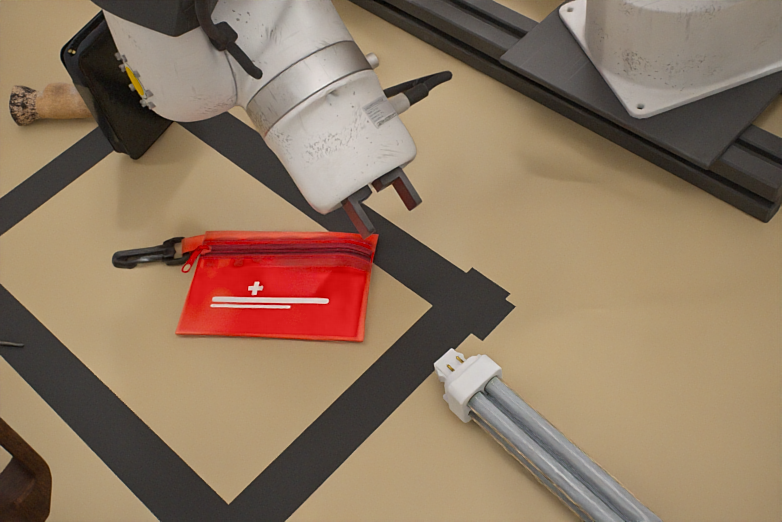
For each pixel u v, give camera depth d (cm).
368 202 68.1
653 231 62.8
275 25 50.3
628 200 64.7
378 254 65.1
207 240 67.0
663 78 62.3
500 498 53.6
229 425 59.0
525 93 71.6
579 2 69.8
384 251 65.2
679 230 62.6
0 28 86.9
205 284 64.8
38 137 77.4
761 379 55.5
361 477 55.6
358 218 52.7
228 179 71.5
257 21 50.1
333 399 58.9
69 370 63.2
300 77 50.2
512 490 53.7
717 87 62.8
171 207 70.7
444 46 75.4
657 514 51.7
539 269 62.4
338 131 51.3
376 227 66.6
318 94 50.1
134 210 71.0
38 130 77.9
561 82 65.9
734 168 60.2
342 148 51.3
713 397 55.3
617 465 53.7
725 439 53.7
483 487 54.1
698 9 57.5
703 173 63.1
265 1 50.3
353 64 51.4
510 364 58.5
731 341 57.2
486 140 69.9
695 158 60.2
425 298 62.4
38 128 78.1
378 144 51.8
